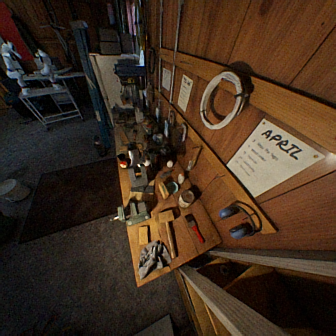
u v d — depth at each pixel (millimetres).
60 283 1117
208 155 655
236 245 627
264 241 450
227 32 374
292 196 325
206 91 454
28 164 2023
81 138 2621
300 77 247
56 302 1027
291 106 265
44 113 3218
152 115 1750
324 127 222
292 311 350
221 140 554
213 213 787
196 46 532
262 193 416
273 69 290
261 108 332
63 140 2526
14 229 1364
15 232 1346
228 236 681
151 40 1034
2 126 2678
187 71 657
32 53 2926
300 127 260
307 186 286
